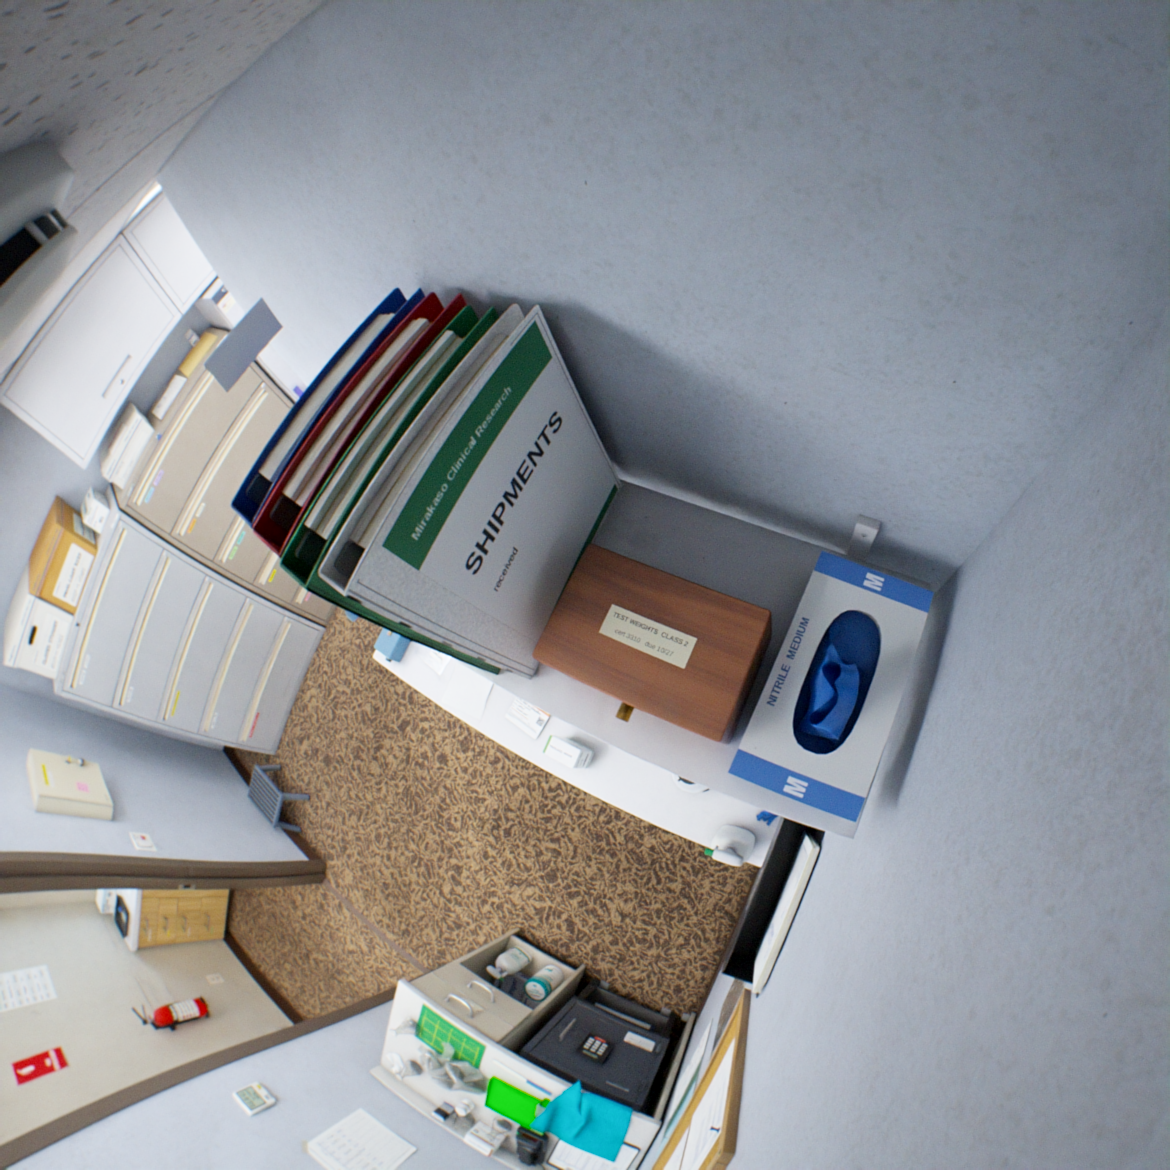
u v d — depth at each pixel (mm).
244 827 1308
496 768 1968
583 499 531
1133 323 220
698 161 232
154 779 912
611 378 456
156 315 790
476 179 272
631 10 152
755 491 557
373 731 1986
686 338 373
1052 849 166
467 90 202
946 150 186
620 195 266
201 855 862
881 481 452
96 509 712
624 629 444
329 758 1889
